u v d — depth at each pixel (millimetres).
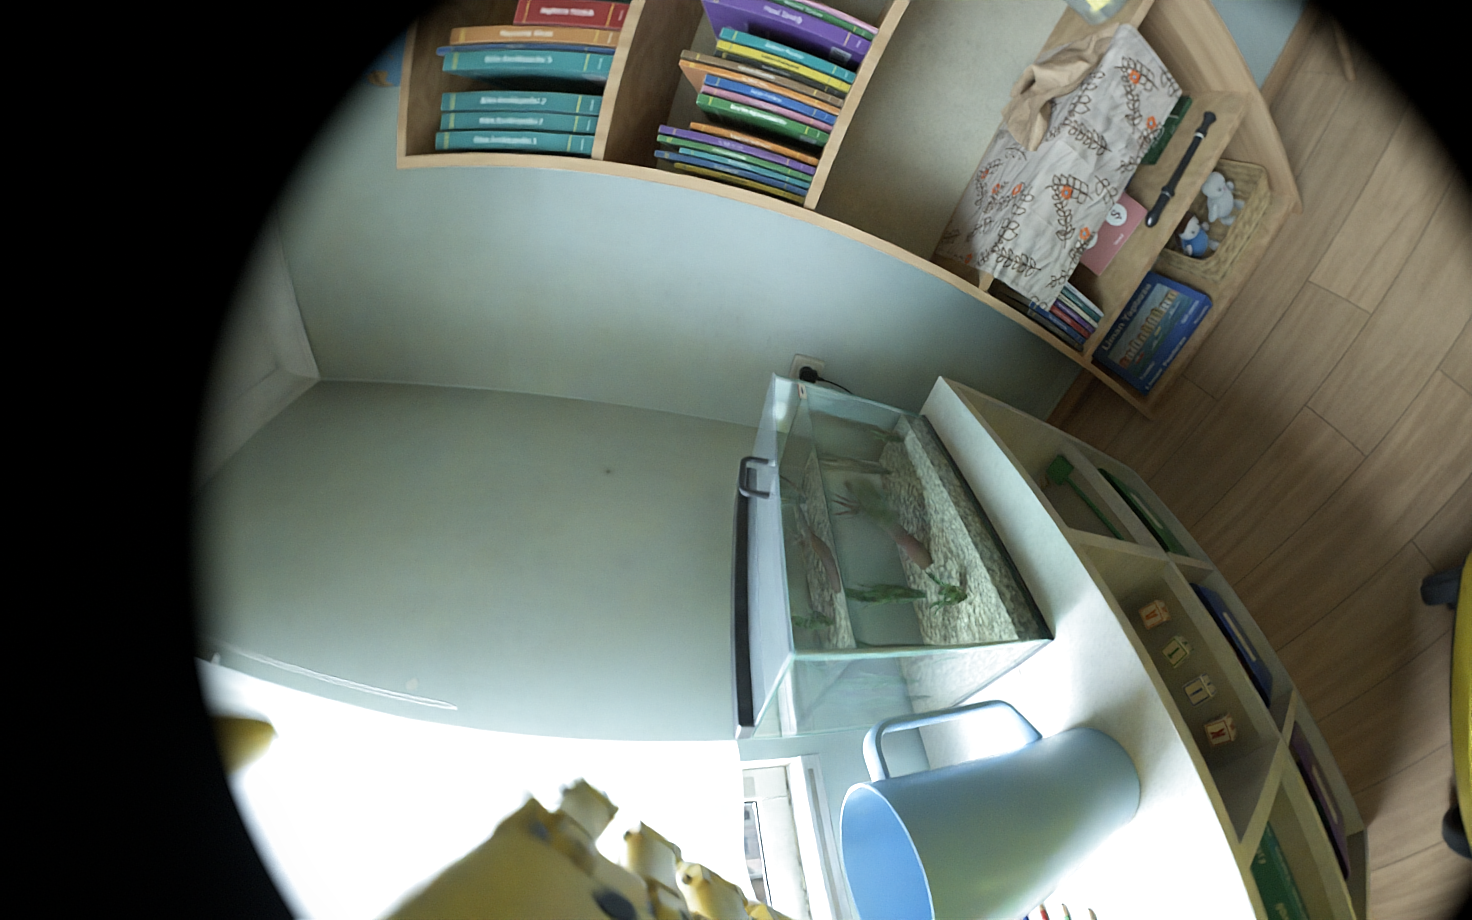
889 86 414
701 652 511
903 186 581
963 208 599
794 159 364
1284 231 449
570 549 509
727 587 609
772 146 341
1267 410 589
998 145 492
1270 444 588
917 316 844
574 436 669
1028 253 505
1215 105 290
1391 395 312
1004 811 185
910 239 675
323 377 320
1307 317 459
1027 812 187
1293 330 498
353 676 197
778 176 374
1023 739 304
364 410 383
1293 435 534
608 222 494
